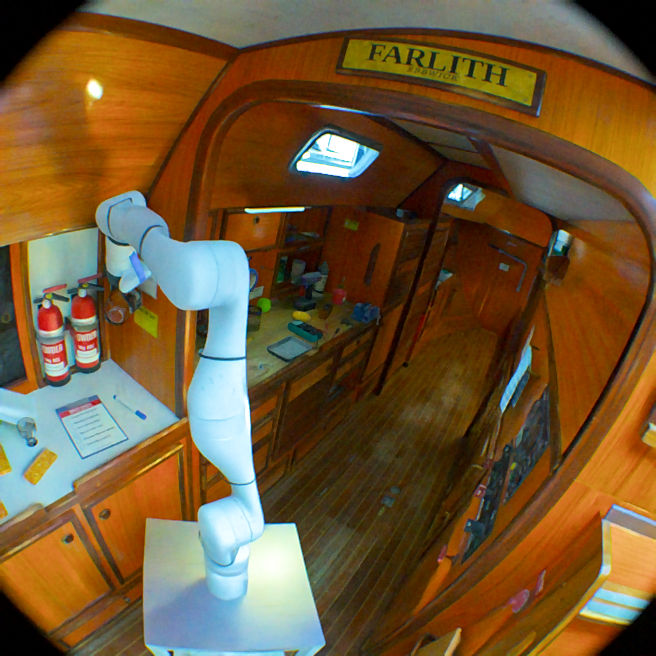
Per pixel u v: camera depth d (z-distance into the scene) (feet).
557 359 2.958
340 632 4.049
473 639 2.050
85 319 3.075
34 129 1.325
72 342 3.310
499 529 2.153
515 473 2.508
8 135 1.192
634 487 1.482
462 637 2.274
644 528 1.384
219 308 1.715
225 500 1.922
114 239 2.158
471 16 1.090
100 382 3.388
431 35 1.366
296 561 2.673
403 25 1.380
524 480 2.249
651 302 1.250
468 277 16.221
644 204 1.139
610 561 1.233
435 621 2.578
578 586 1.307
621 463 1.512
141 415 3.129
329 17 1.388
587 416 1.631
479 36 1.249
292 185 4.280
